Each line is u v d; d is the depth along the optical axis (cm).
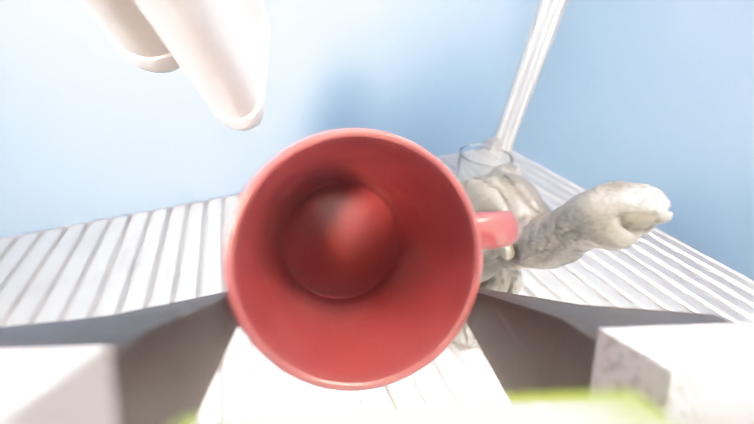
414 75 60.8
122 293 40.3
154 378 5.0
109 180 49.3
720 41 42.9
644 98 52.6
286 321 10.4
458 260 10.0
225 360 34.2
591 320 5.6
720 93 44.0
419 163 9.5
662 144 51.7
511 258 24.5
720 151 45.4
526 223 23.8
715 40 43.3
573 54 62.0
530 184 26.3
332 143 8.9
